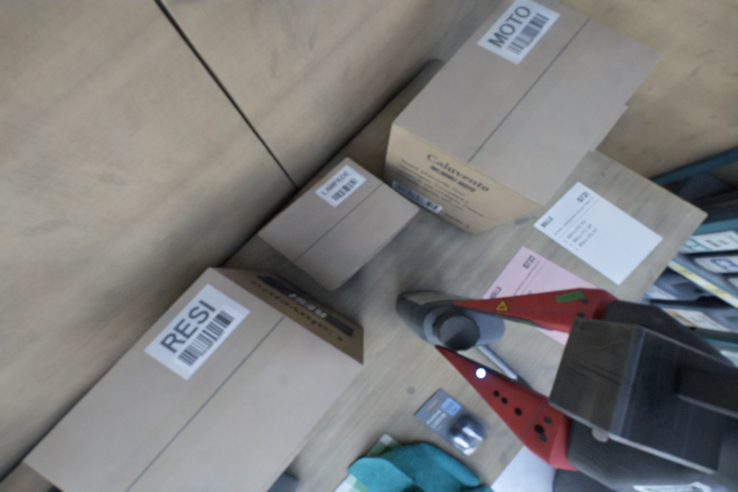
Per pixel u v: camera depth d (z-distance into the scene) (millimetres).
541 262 481
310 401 262
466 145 299
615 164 508
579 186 501
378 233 367
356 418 446
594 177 505
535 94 308
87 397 262
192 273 439
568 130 302
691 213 496
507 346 462
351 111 454
